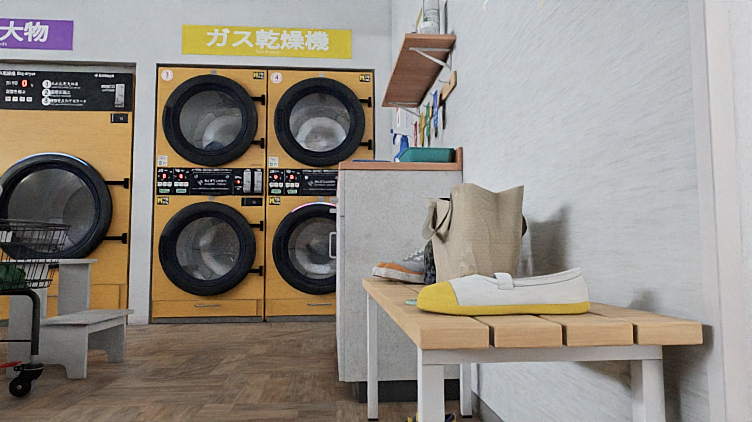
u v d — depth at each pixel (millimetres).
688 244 705
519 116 1342
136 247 3928
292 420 1658
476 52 1743
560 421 1097
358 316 1847
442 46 2090
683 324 649
